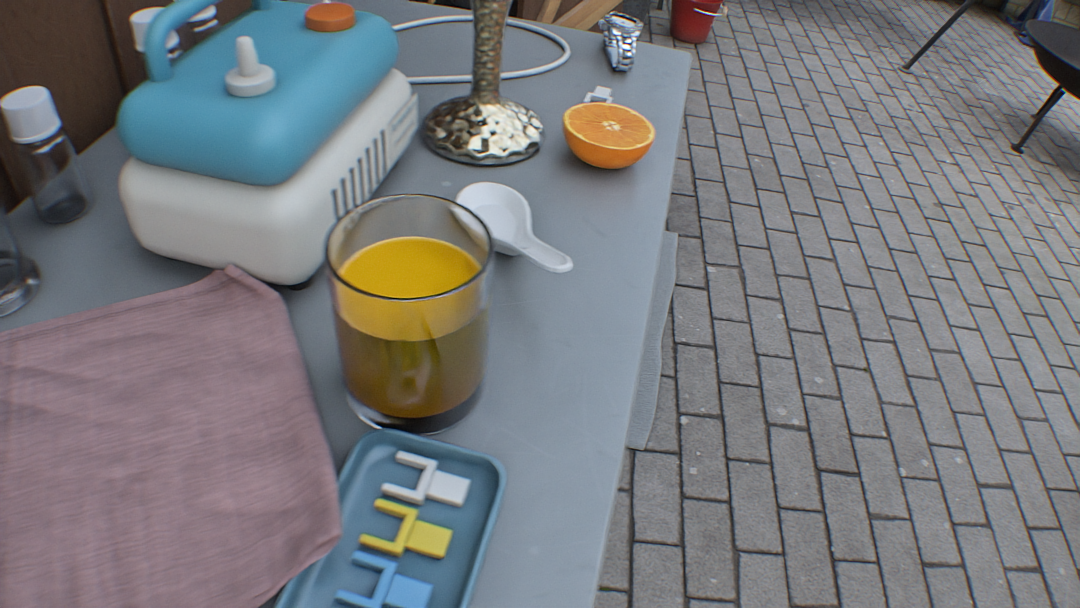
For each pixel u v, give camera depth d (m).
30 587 0.266
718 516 1.244
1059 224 2.135
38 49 0.450
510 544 0.317
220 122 0.341
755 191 2.028
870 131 2.407
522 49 0.694
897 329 1.655
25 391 0.338
